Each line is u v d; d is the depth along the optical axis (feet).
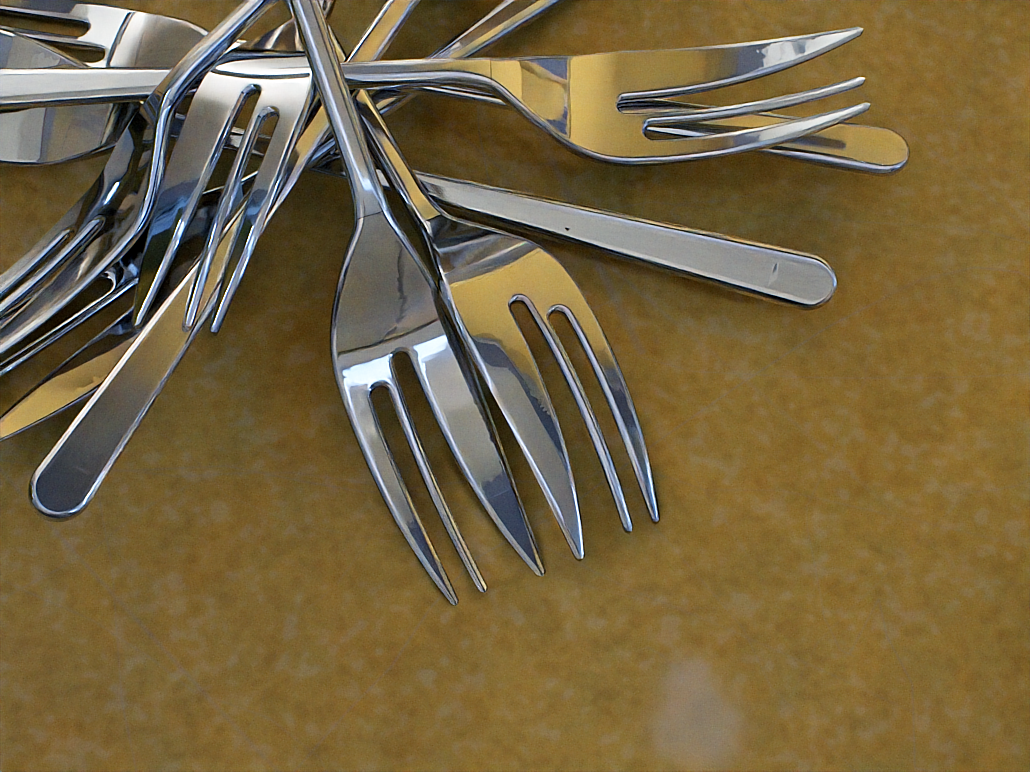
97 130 1.170
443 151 1.196
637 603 1.087
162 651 1.072
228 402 1.129
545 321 1.106
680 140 1.154
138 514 1.102
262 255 1.166
